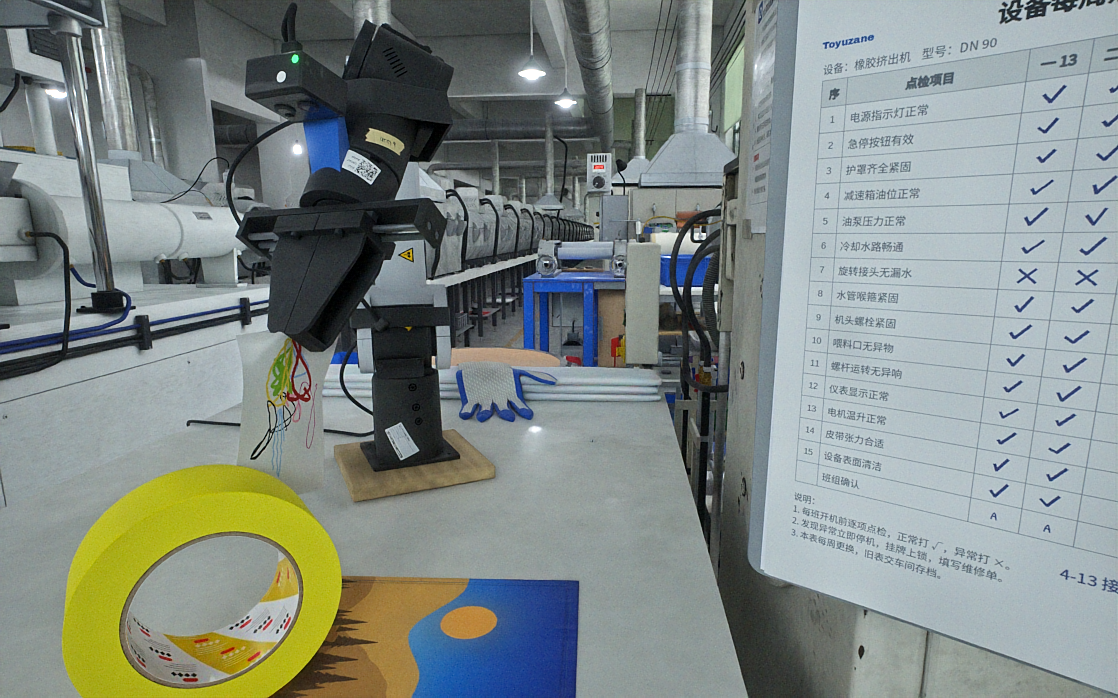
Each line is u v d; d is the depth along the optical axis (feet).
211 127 29.015
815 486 1.051
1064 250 0.799
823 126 0.957
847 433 1.005
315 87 1.240
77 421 4.547
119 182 6.321
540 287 9.846
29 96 5.563
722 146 11.568
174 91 28.603
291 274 1.338
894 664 1.075
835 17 0.924
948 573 0.941
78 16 4.486
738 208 2.218
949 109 0.853
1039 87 0.791
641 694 1.151
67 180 5.734
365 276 1.371
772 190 1.026
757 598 1.834
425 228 1.294
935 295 0.897
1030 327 0.833
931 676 1.076
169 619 1.382
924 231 0.893
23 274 4.771
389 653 1.262
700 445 5.090
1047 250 0.810
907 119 0.886
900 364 0.940
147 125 27.729
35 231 4.697
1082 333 0.800
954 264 0.876
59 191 5.654
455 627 1.346
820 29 0.939
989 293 0.856
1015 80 0.804
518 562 1.622
